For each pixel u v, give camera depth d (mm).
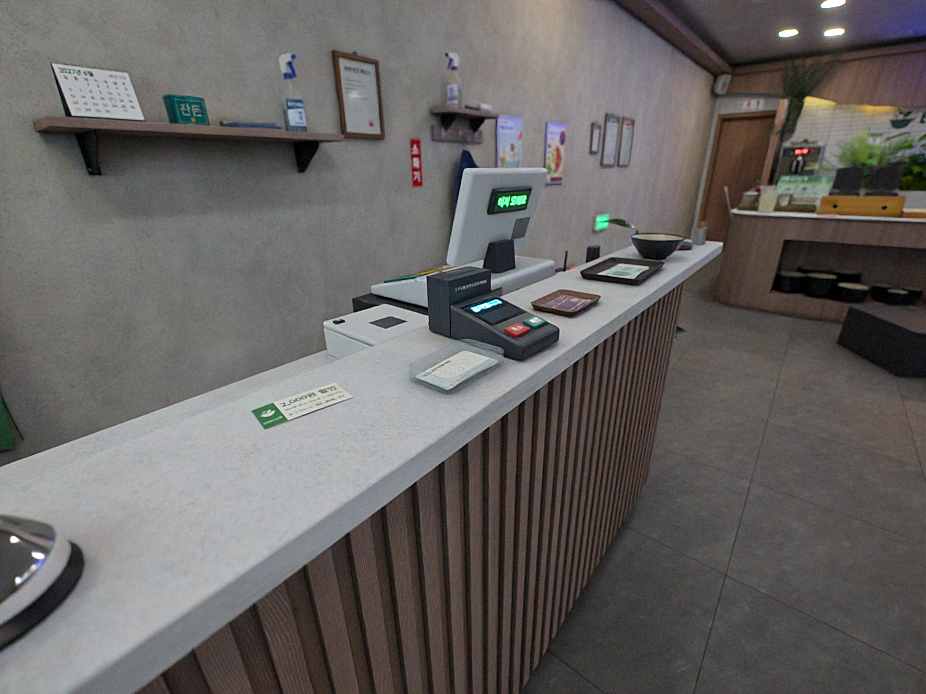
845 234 3524
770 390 2616
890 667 1163
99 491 316
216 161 1539
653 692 1117
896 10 4312
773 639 1237
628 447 1343
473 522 648
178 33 1370
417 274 979
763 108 6433
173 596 236
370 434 380
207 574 249
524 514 800
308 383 474
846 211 3561
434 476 558
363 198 2064
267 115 1637
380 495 330
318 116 1794
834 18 4515
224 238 1620
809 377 2769
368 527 462
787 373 2827
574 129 3502
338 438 375
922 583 1395
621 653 1208
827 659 1185
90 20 1211
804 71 5929
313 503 301
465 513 639
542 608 1029
